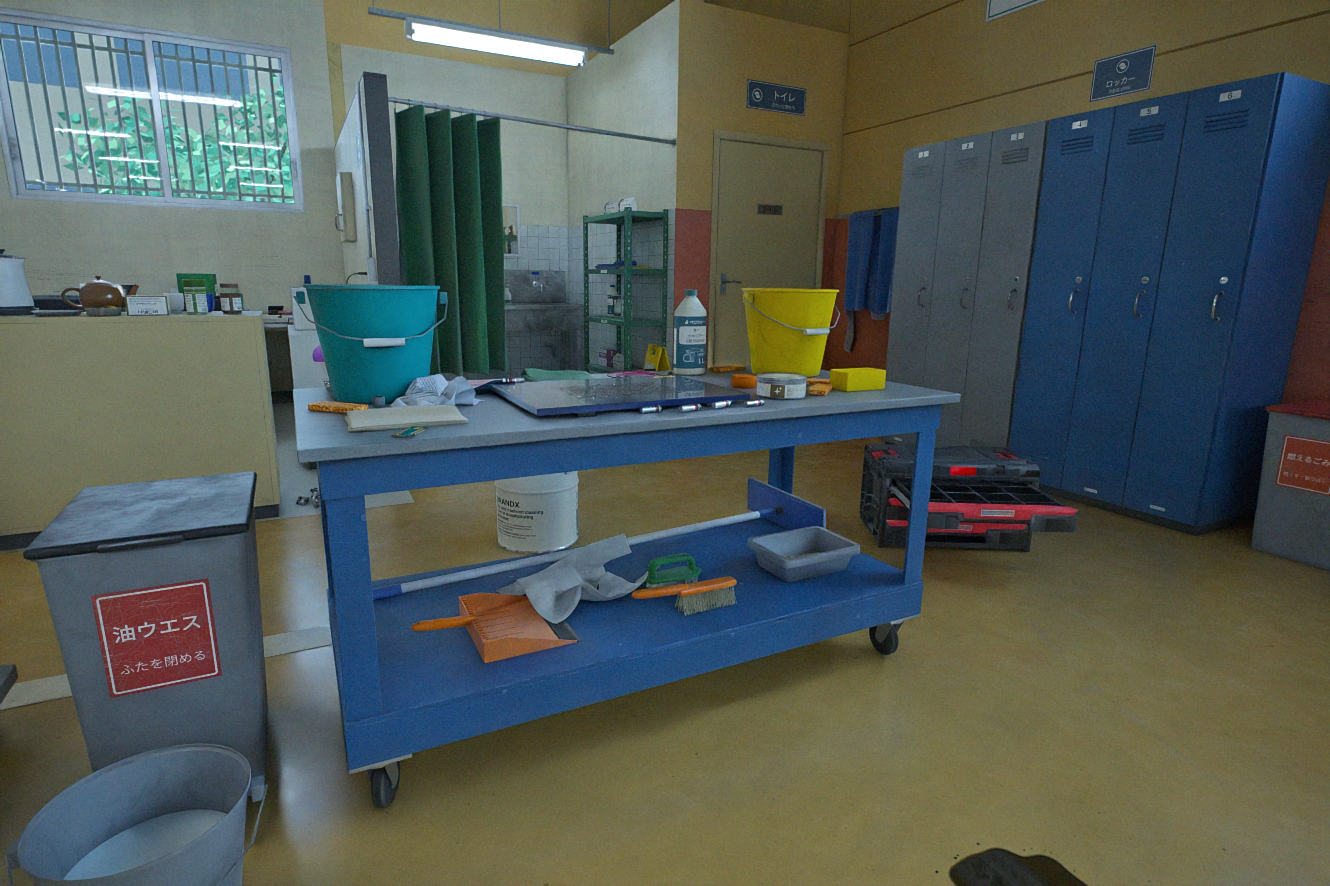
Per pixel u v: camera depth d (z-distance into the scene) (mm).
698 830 1347
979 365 3804
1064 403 3401
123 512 1329
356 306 1447
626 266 4815
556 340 6436
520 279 6482
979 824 1371
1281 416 2699
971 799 1438
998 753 1580
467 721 1377
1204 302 2844
